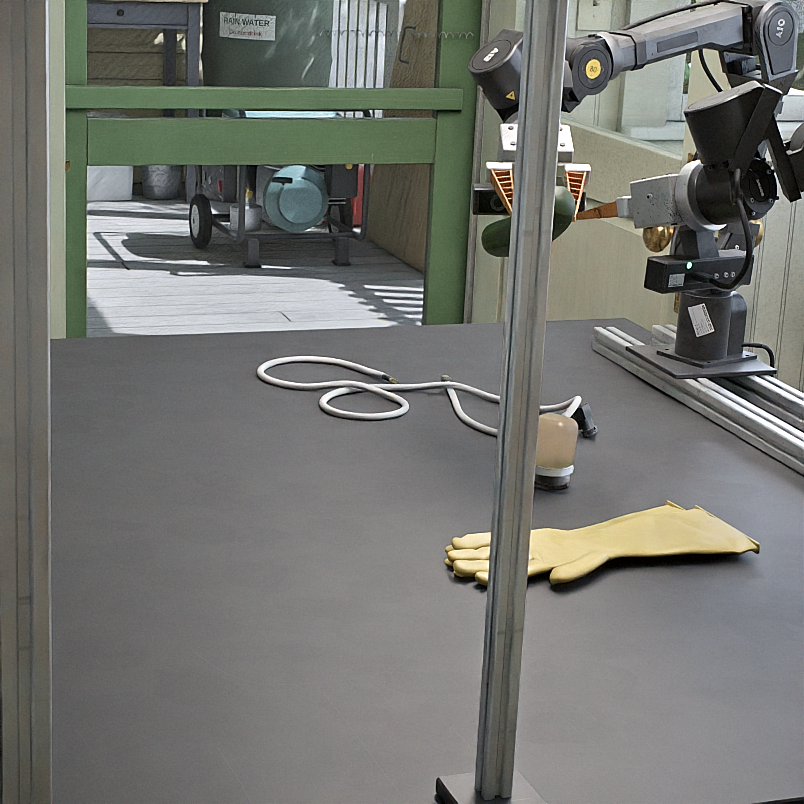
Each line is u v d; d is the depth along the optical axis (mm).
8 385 1016
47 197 994
